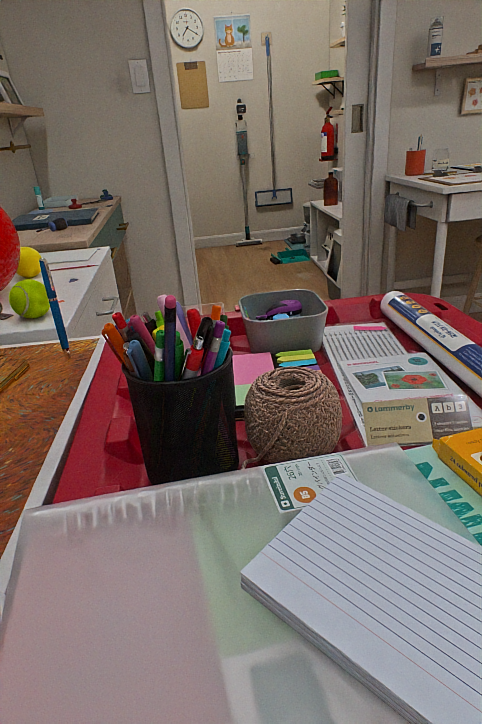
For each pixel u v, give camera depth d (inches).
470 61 79.90
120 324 14.17
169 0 147.25
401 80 84.23
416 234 96.01
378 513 11.86
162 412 14.25
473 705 8.30
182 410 14.13
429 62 79.18
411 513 11.85
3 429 20.39
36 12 74.35
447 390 19.58
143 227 89.06
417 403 17.24
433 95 85.87
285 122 164.81
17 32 75.07
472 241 98.08
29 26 74.93
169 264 92.47
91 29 75.96
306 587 10.18
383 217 93.13
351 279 100.08
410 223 81.13
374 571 10.49
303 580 10.32
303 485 13.39
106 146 82.83
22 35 75.29
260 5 150.51
